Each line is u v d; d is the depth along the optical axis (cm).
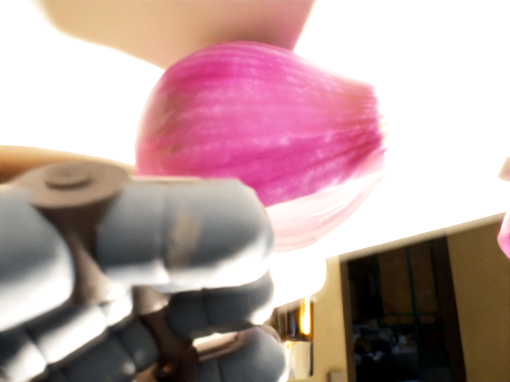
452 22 12.1
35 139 19.4
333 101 9.9
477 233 265.6
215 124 9.4
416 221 37.4
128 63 13.8
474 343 261.6
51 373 5.5
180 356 7.1
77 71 14.2
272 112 9.5
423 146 20.9
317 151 9.6
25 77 14.5
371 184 11.9
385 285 437.8
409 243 413.8
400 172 24.6
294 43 12.9
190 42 12.8
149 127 10.4
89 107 16.6
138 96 15.8
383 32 12.5
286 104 9.6
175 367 6.9
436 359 389.3
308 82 10.0
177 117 9.8
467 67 14.3
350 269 588.2
